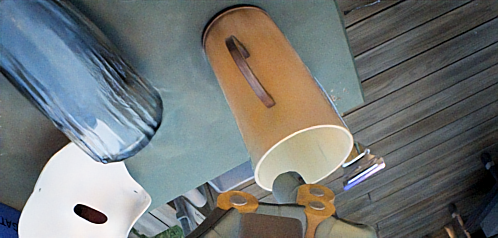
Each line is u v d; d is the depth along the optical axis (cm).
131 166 52.2
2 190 50.0
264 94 30.0
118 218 51.1
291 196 19.7
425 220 289.4
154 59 39.9
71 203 48.7
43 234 47.1
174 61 40.6
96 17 34.7
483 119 198.3
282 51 34.6
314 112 30.4
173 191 58.5
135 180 54.6
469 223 258.6
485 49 154.3
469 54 156.3
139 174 53.8
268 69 33.6
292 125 29.9
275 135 30.4
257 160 31.6
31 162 47.4
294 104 31.1
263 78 33.5
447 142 209.5
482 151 226.3
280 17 38.6
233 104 36.0
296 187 19.8
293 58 34.5
